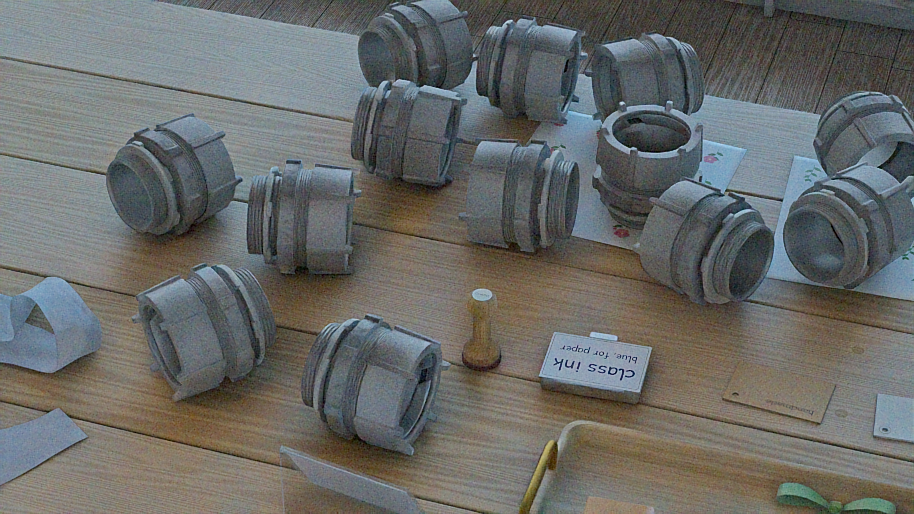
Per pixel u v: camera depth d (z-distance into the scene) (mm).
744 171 1964
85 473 1601
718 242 1727
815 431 1648
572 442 1621
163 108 2055
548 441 1551
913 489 1556
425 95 1891
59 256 1842
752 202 1921
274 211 1775
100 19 2205
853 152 1856
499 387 1692
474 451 1626
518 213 1797
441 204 1915
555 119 2012
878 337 1750
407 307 1782
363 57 2060
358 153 1912
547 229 1816
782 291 1805
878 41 3654
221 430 1645
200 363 1632
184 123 1855
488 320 1688
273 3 3758
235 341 1640
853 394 1687
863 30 3687
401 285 1809
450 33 2026
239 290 1653
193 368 1631
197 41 2166
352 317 1770
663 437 1605
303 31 2186
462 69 2046
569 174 1806
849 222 1751
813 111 3455
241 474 1601
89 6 2229
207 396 1681
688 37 3662
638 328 1759
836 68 3574
